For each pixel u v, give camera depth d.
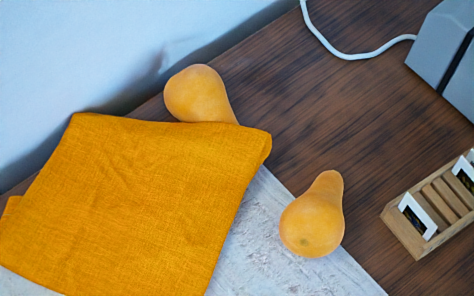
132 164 1.081
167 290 1.013
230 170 1.072
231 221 1.063
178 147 1.072
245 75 1.188
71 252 1.017
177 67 1.208
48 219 1.037
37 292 1.008
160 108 1.147
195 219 1.049
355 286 1.063
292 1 1.306
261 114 1.163
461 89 1.174
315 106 1.179
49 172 1.068
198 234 1.044
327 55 1.221
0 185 1.106
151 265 1.022
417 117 1.193
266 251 1.069
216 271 1.049
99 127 1.092
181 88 1.094
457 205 1.109
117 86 1.132
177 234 1.038
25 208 1.036
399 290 1.071
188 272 1.025
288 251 1.073
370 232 1.103
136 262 1.021
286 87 1.188
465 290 1.082
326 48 1.226
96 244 1.023
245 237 1.074
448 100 1.203
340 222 1.034
